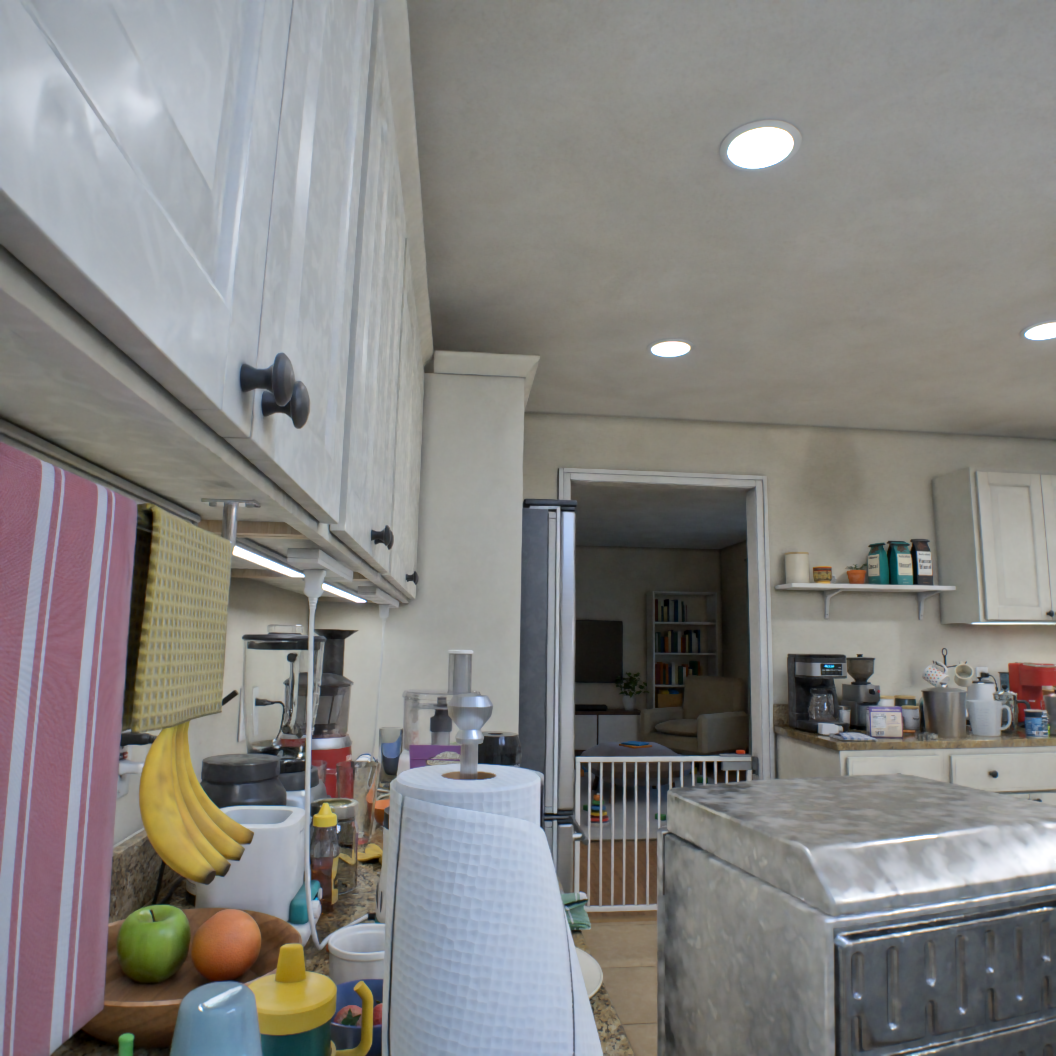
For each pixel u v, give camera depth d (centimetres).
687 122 160.8
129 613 40.3
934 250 210.4
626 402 354.3
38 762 31.7
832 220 197.2
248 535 83.0
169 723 45.4
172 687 45.9
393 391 140.3
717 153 171.1
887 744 299.7
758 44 138.2
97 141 25.4
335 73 69.5
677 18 132.7
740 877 136.7
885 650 372.7
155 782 74.8
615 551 886.3
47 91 22.1
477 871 48.6
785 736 349.2
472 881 48.4
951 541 371.3
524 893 49.3
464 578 236.4
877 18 130.7
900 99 151.0
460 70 146.7
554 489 368.5
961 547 363.4
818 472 383.7
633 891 388.0
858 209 191.6
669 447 377.7
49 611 32.4
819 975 113.7
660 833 168.6
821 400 345.3
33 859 31.3
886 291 236.5
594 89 151.5
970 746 303.0
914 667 372.9
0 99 19.8
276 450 53.1
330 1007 57.4
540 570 243.8
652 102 154.9
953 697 313.0
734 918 137.5
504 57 143.1
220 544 55.7
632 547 889.0
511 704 231.8
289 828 93.7
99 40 25.8
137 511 42.3
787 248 212.4
